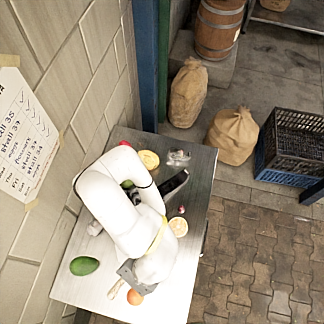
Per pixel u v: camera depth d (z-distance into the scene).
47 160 0.660
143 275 0.575
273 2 2.532
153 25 0.900
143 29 0.922
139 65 1.089
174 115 2.018
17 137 0.519
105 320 1.552
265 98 2.362
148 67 1.087
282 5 2.535
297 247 1.771
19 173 0.553
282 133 2.021
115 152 0.586
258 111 2.291
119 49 1.007
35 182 0.625
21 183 0.568
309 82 2.473
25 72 0.506
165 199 0.986
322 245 1.777
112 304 0.844
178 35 2.369
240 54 2.618
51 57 0.580
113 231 0.509
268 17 2.574
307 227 1.834
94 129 0.954
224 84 2.344
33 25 0.491
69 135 0.767
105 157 0.581
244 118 1.611
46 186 0.698
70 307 1.126
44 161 0.646
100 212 0.488
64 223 0.873
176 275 0.890
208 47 2.078
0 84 0.437
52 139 0.661
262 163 1.865
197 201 1.011
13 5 0.428
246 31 2.792
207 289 1.645
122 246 0.524
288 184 1.956
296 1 2.734
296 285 1.659
